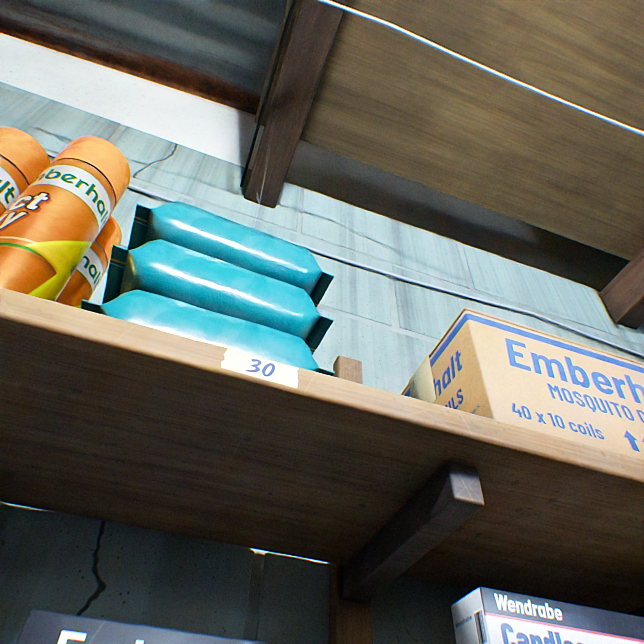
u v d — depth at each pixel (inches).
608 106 35.61
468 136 37.33
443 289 37.31
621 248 43.41
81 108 38.41
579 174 39.05
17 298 11.58
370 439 13.82
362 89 35.34
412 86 35.11
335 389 13.05
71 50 44.27
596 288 48.20
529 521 16.63
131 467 15.14
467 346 18.30
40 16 41.94
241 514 16.90
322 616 18.97
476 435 13.69
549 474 14.72
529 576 19.54
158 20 42.77
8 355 11.99
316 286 18.84
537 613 13.79
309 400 12.78
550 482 15.00
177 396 12.83
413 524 15.18
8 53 40.31
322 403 12.84
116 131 37.50
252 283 16.15
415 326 33.54
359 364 27.57
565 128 36.73
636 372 20.37
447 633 20.16
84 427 13.85
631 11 31.74
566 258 50.64
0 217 14.94
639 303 42.28
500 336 18.78
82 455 14.78
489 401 16.09
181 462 14.88
